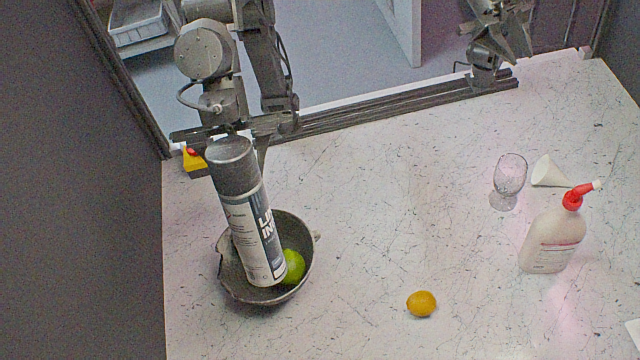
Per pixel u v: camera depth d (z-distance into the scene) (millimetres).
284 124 1171
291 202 1119
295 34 2783
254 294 969
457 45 2554
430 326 910
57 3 809
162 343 940
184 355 939
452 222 1033
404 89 1280
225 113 589
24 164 615
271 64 987
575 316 873
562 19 2153
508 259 965
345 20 2797
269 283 745
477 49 1110
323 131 1219
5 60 611
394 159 1150
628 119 1121
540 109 1177
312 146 1206
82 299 682
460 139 1157
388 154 1160
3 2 625
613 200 1002
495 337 878
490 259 971
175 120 2511
